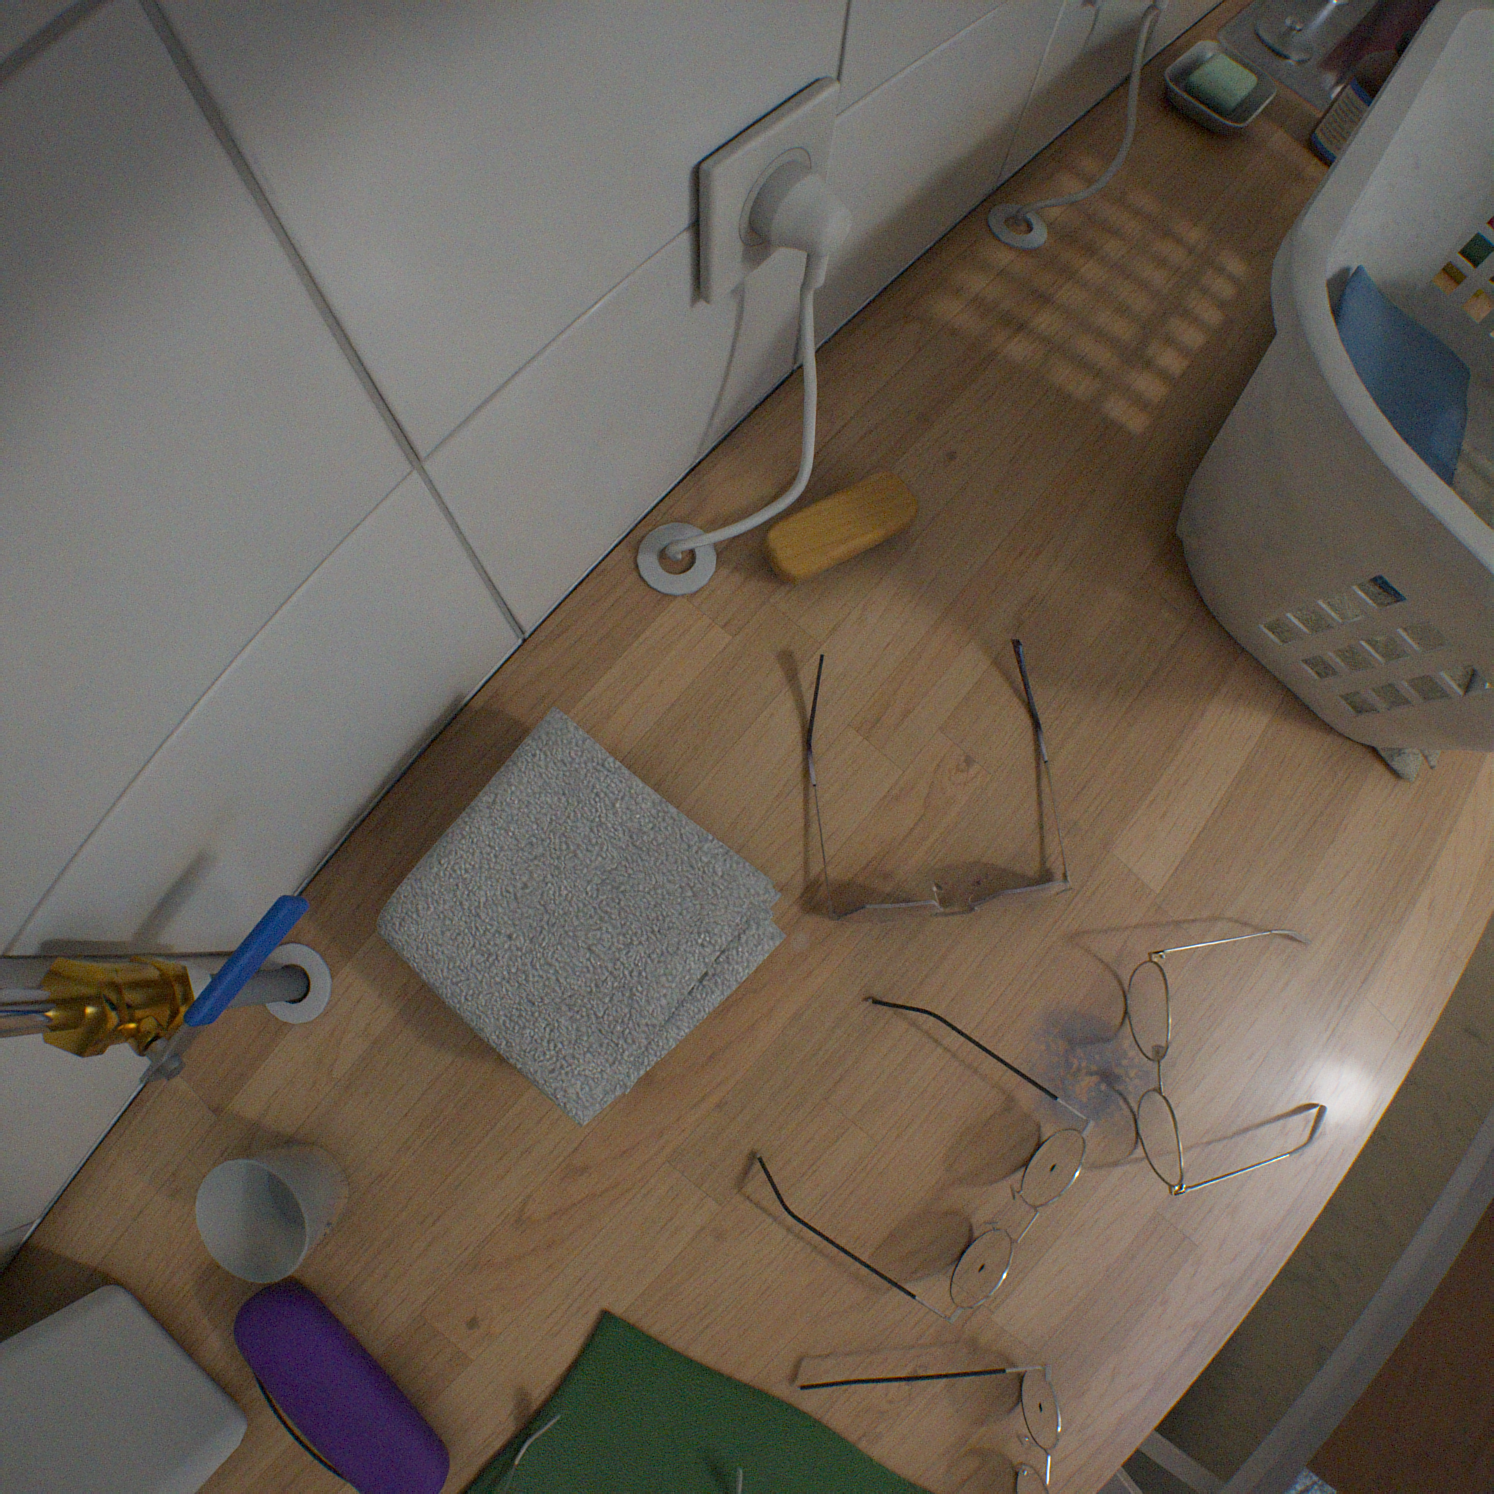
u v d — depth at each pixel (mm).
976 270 559
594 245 289
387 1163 458
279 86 151
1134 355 548
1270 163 590
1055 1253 448
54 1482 283
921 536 521
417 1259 448
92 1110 423
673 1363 436
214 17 127
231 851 385
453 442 314
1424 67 322
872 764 497
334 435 257
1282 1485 485
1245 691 505
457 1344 439
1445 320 539
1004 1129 461
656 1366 435
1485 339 524
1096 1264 446
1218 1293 440
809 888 485
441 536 357
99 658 233
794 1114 464
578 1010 405
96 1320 390
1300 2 640
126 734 267
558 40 199
